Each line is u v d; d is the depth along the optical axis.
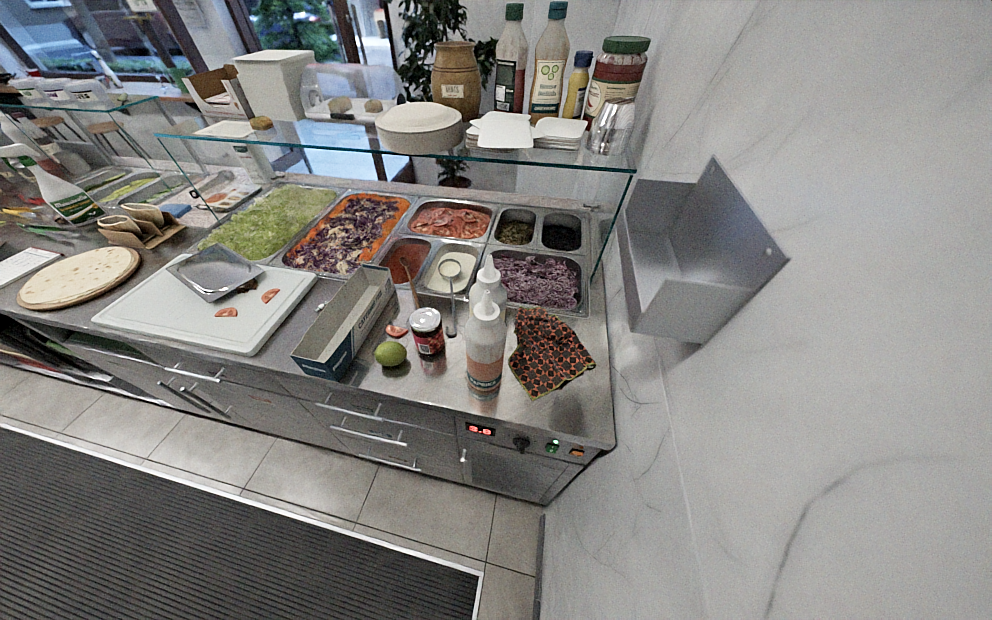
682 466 0.366
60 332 1.016
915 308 0.174
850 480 0.192
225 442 1.478
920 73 0.191
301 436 1.265
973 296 0.153
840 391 0.206
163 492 1.338
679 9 0.644
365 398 0.737
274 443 1.471
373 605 1.086
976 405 0.146
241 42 2.559
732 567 0.270
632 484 0.489
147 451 1.457
